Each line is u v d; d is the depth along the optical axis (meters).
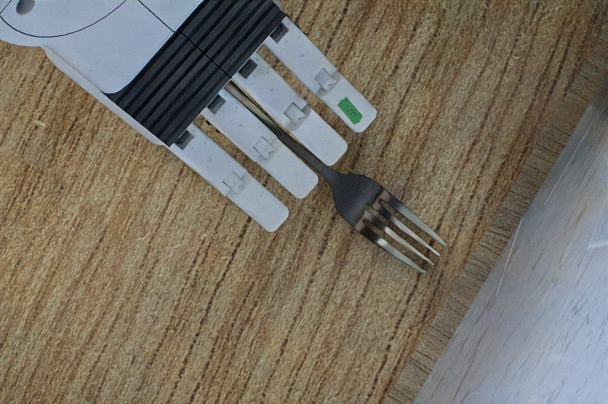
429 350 0.789
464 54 0.796
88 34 0.517
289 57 0.683
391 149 0.793
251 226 0.790
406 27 0.797
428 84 0.795
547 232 0.658
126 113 0.631
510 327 0.599
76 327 0.786
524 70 0.795
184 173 0.792
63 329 0.786
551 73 0.795
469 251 0.789
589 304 0.461
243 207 0.711
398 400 0.787
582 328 0.449
